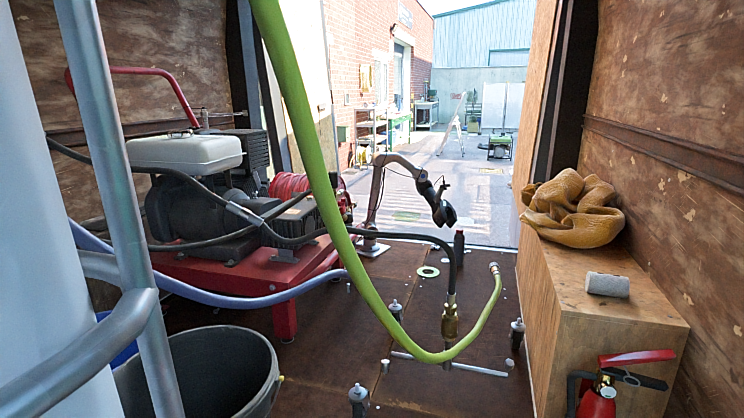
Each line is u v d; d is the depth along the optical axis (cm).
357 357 112.7
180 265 122.8
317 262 129.7
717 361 60.1
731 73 62.4
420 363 109.8
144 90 151.5
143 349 21.8
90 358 15.8
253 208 123.1
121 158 18.8
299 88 24.4
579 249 102.5
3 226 14.7
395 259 177.4
